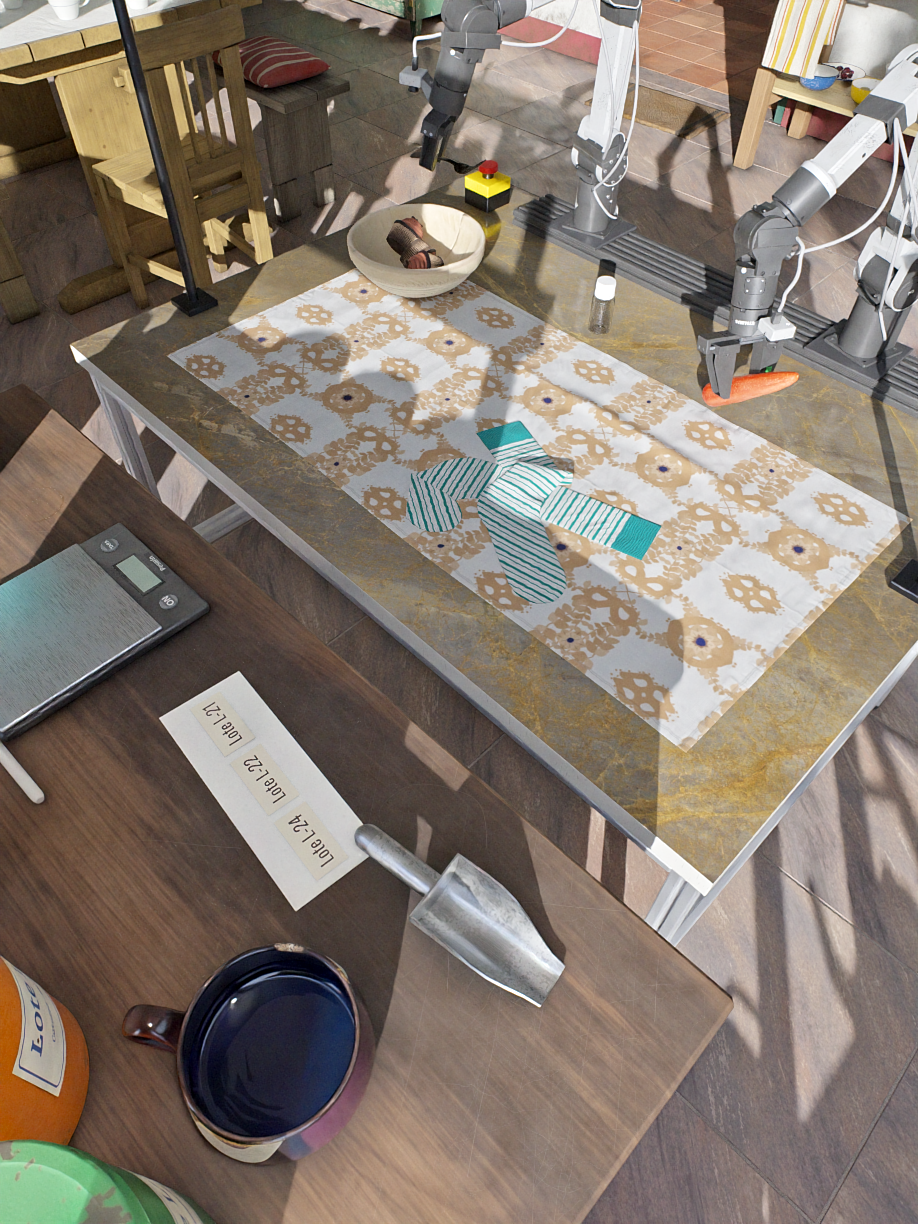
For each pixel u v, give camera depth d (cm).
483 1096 55.3
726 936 150.9
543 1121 54.5
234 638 79.2
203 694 75.0
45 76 233.4
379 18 473.4
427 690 183.8
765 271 112.3
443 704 181.5
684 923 130.6
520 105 395.6
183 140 257.6
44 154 343.5
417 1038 57.5
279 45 290.8
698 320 149.0
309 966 59.2
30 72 230.3
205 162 231.0
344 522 115.3
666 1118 132.7
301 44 444.3
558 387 135.1
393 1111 54.7
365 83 410.5
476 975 60.2
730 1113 133.2
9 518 88.9
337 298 151.7
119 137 257.0
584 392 134.6
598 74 143.6
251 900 63.4
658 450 125.1
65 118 378.1
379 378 136.4
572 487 120.4
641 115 386.6
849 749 175.9
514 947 61.3
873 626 105.0
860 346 134.1
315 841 66.3
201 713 73.6
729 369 121.7
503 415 130.7
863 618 105.8
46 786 69.1
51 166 346.7
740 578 109.7
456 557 111.3
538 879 64.7
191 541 87.1
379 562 110.7
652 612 105.8
